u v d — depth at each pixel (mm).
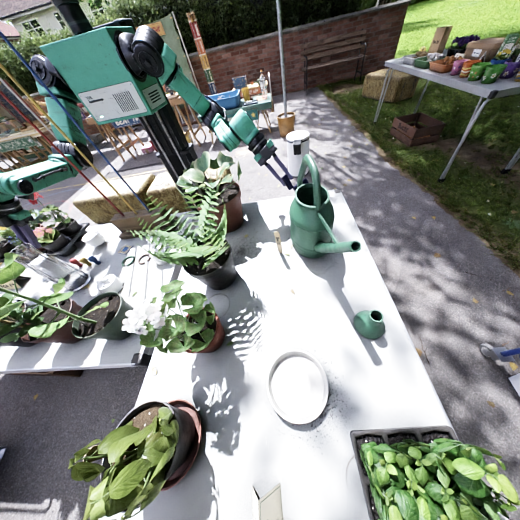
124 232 856
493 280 1153
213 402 418
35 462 958
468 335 998
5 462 978
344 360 428
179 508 330
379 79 3323
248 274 623
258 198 2127
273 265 630
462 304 1097
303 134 1972
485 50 1624
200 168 692
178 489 344
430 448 270
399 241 1447
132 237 853
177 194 1946
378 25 4159
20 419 1094
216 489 337
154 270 706
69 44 556
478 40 1721
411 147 2281
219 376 449
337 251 391
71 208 2746
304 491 319
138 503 220
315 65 4452
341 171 2200
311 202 636
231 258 536
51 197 3139
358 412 370
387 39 4324
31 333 388
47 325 405
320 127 3153
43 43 4573
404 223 1552
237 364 459
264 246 692
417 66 1902
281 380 421
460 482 234
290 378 420
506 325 999
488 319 1029
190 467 359
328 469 330
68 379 1195
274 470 340
